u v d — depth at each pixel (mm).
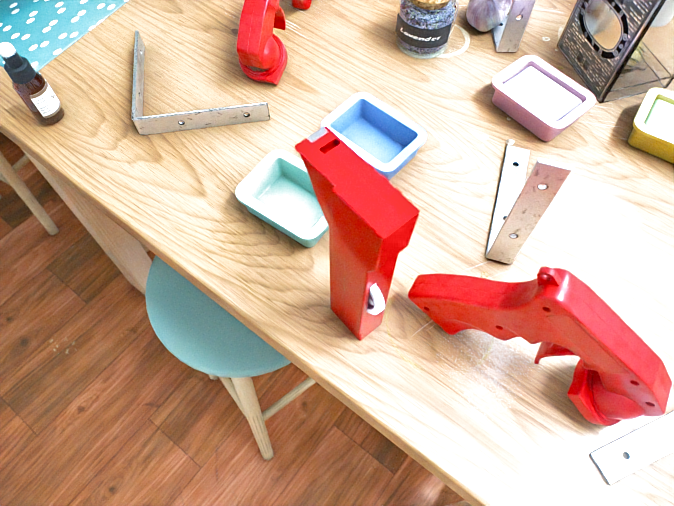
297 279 493
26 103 558
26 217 1601
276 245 512
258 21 555
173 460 1256
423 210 532
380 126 578
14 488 1227
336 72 630
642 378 356
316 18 680
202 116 571
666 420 425
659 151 556
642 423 428
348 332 467
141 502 1211
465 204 535
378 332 467
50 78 627
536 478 408
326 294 486
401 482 1231
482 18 640
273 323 472
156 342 1402
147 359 1379
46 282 1491
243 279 493
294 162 522
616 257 504
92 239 1562
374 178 303
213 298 510
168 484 1230
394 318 474
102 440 1279
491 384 444
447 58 642
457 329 454
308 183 531
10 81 624
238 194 503
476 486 405
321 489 1224
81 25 674
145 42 658
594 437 422
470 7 647
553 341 377
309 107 602
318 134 320
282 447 1270
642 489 404
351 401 440
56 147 574
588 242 512
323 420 1301
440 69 632
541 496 401
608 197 539
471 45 653
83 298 1467
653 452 413
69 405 1321
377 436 1282
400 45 654
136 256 1327
